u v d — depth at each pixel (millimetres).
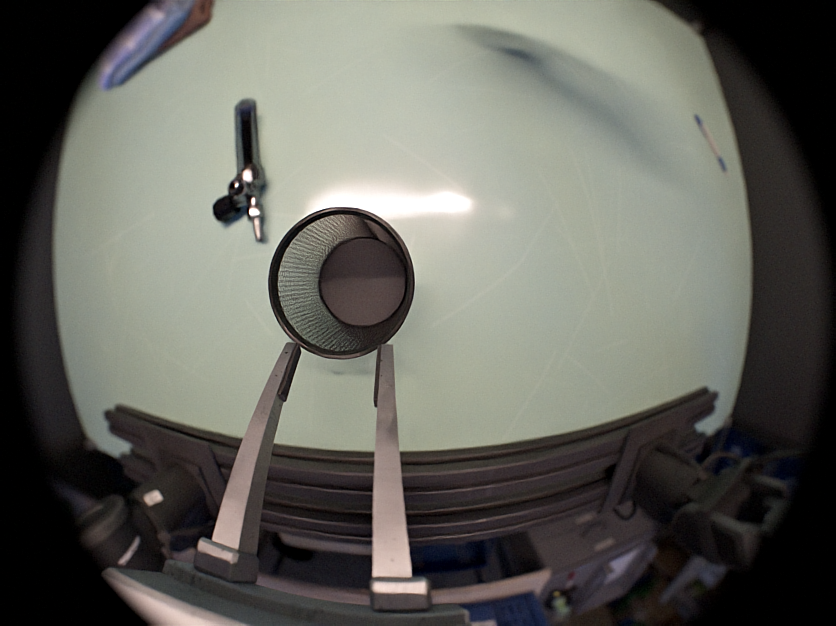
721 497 108
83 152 172
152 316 224
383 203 233
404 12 202
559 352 260
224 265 228
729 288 280
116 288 212
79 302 204
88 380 218
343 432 254
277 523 225
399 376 251
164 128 194
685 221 258
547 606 521
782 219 198
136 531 96
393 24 205
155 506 127
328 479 216
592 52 221
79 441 205
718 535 89
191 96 192
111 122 174
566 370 263
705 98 237
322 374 246
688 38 218
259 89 205
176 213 214
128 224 205
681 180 251
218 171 214
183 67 181
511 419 264
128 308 218
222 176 216
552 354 259
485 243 243
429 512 254
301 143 220
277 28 190
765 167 206
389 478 82
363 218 151
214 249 225
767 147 190
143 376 230
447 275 244
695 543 109
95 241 198
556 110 231
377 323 238
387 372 121
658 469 203
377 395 112
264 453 87
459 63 219
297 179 225
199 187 214
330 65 209
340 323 230
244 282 231
